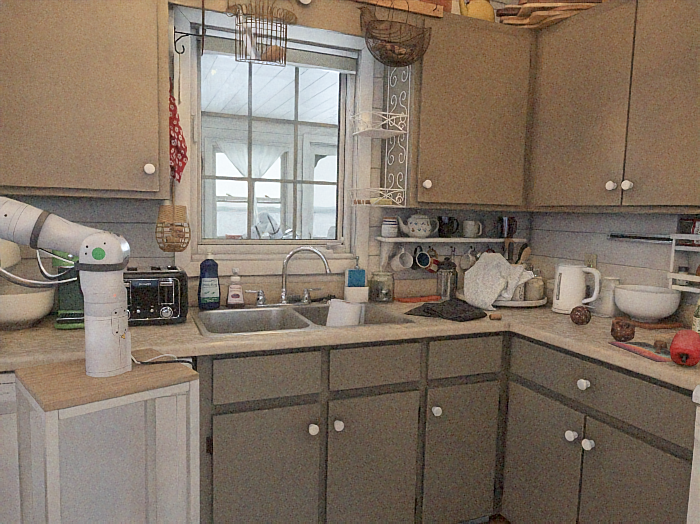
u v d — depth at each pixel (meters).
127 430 1.553
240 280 2.254
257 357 1.670
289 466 1.752
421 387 1.952
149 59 1.737
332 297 2.322
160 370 1.238
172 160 1.905
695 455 1.304
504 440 2.134
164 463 1.605
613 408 1.621
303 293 2.266
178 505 1.636
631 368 1.542
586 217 2.500
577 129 2.144
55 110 1.646
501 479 2.154
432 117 2.182
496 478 2.143
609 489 1.639
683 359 1.455
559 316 2.175
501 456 2.142
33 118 1.625
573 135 2.164
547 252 2.739
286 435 1.736
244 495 1.700
